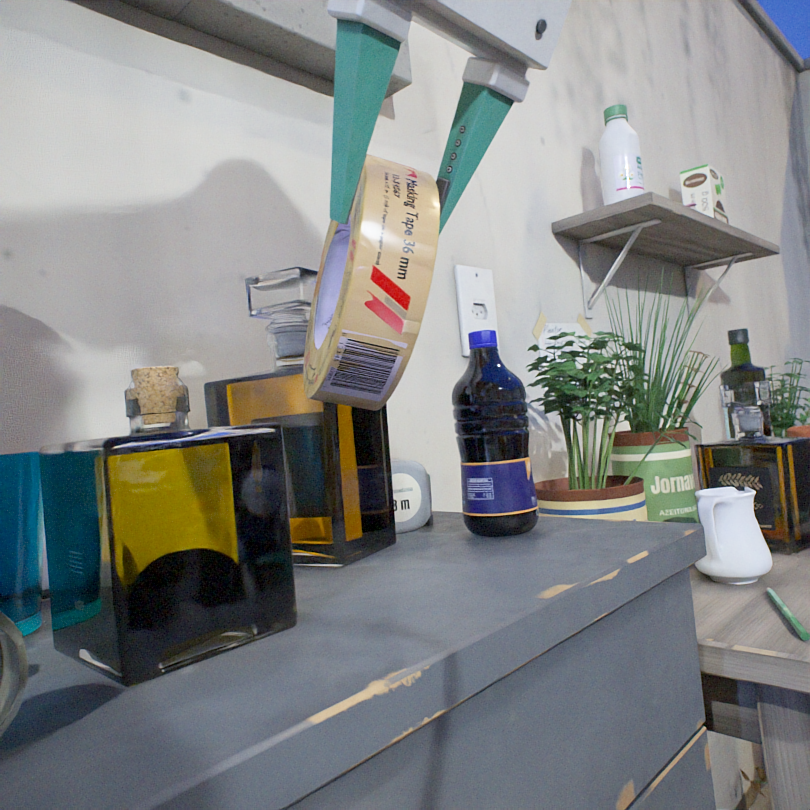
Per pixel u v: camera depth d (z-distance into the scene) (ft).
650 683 1.418
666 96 4.664
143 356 1.770
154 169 1.839
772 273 6.189
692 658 1.585
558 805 1.136
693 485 2.919
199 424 1.868
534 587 1.209
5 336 1.537
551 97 3.482
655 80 4.543
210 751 0.705
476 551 1.555
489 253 2.959
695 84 5.126
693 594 2.364
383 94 0.919
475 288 2.817
